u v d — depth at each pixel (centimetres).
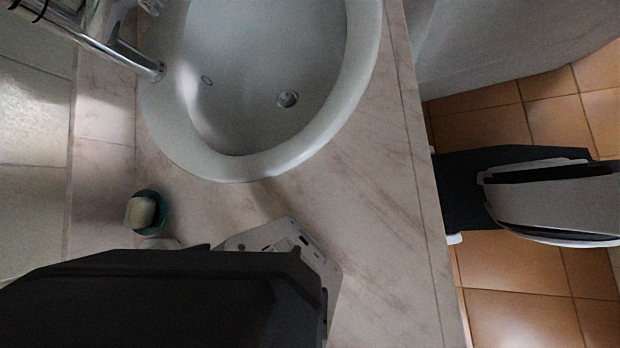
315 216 20.2
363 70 17.5
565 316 68.4
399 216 17.5
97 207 26.1
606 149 68.4
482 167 66.5
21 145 21.9
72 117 25.5
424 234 16.7
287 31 36.6
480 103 82.2
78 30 19.2
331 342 18.6
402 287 16.9
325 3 27.1
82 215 24.7
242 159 21.4
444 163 70.4
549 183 24.8
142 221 25.2
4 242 20.1
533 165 27.3
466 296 78.3
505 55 62.0
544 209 25.7
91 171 26.0
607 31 55.6
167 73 27.0
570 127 72.1
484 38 52.3
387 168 18.2
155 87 27.7
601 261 66.6
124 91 31.1
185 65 27.2
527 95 77.2
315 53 36.3
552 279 70.3
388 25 19.4
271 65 39.9
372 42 17.5
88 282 5.1
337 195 19.6
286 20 34.7
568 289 68.7
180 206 27.0
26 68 23.0
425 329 16.1
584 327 66.6
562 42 58.6
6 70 21.6
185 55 27.4
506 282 74.5
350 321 18.1
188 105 26.0
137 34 34.2
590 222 22.1
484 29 49.0
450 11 42.5
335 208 19.5
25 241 21.3
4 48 21.7
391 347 16.8
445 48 54.3
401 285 17.0
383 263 17.6
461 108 84.4
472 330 76.8
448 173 69.7
